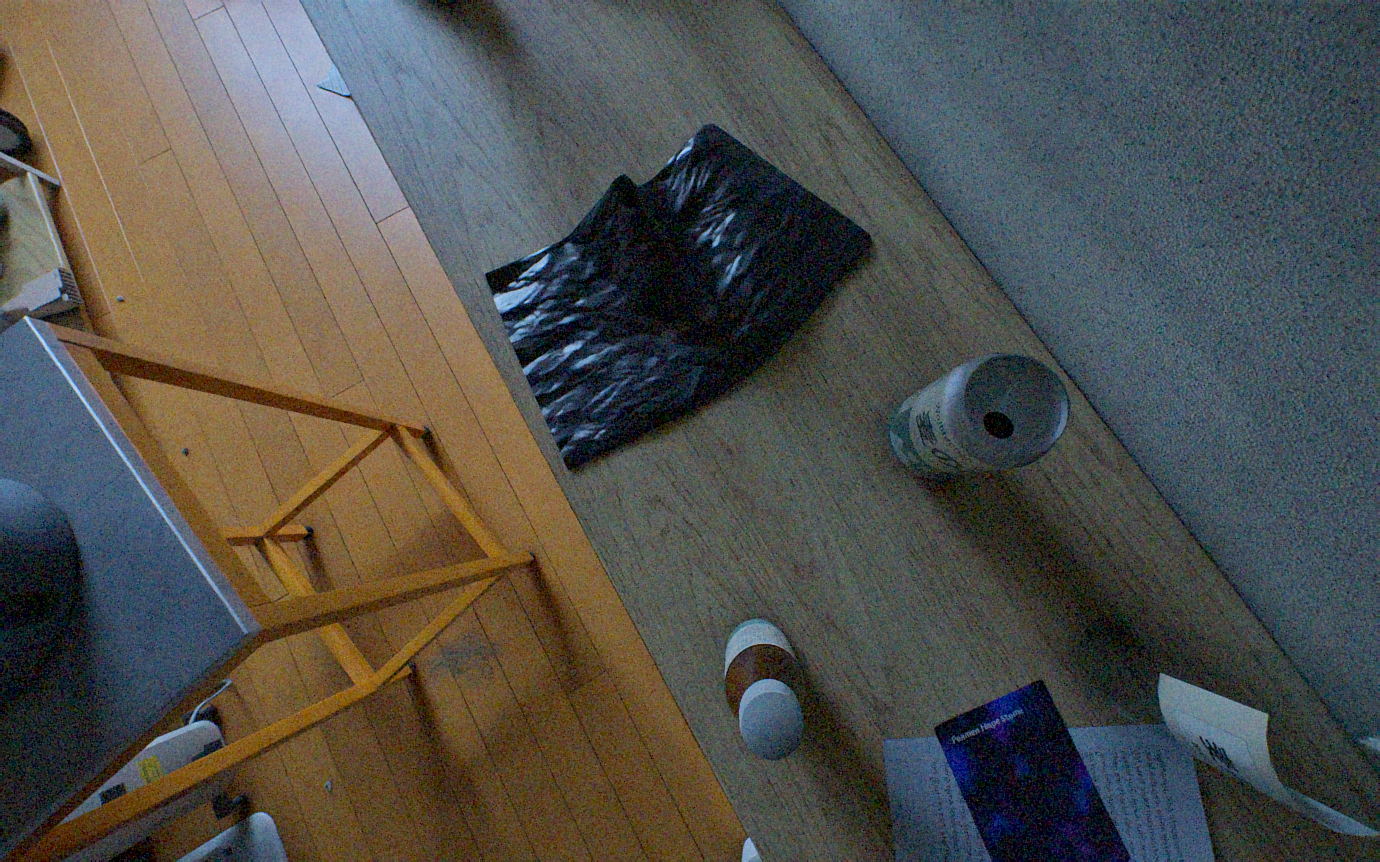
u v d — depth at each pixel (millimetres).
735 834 1023
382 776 1059
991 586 349
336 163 1349
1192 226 251
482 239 409
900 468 366
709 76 434
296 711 1087
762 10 446
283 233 1312
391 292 1272
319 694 1093
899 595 349
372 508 1168
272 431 1209
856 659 342
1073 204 302
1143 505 357
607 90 434
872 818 323
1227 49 205
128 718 442
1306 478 267
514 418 1202
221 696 1096
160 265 1302
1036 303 370
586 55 441
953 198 388
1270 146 209
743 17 445
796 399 377
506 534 1150
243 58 1422
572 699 1079
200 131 1378
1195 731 243
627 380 377
